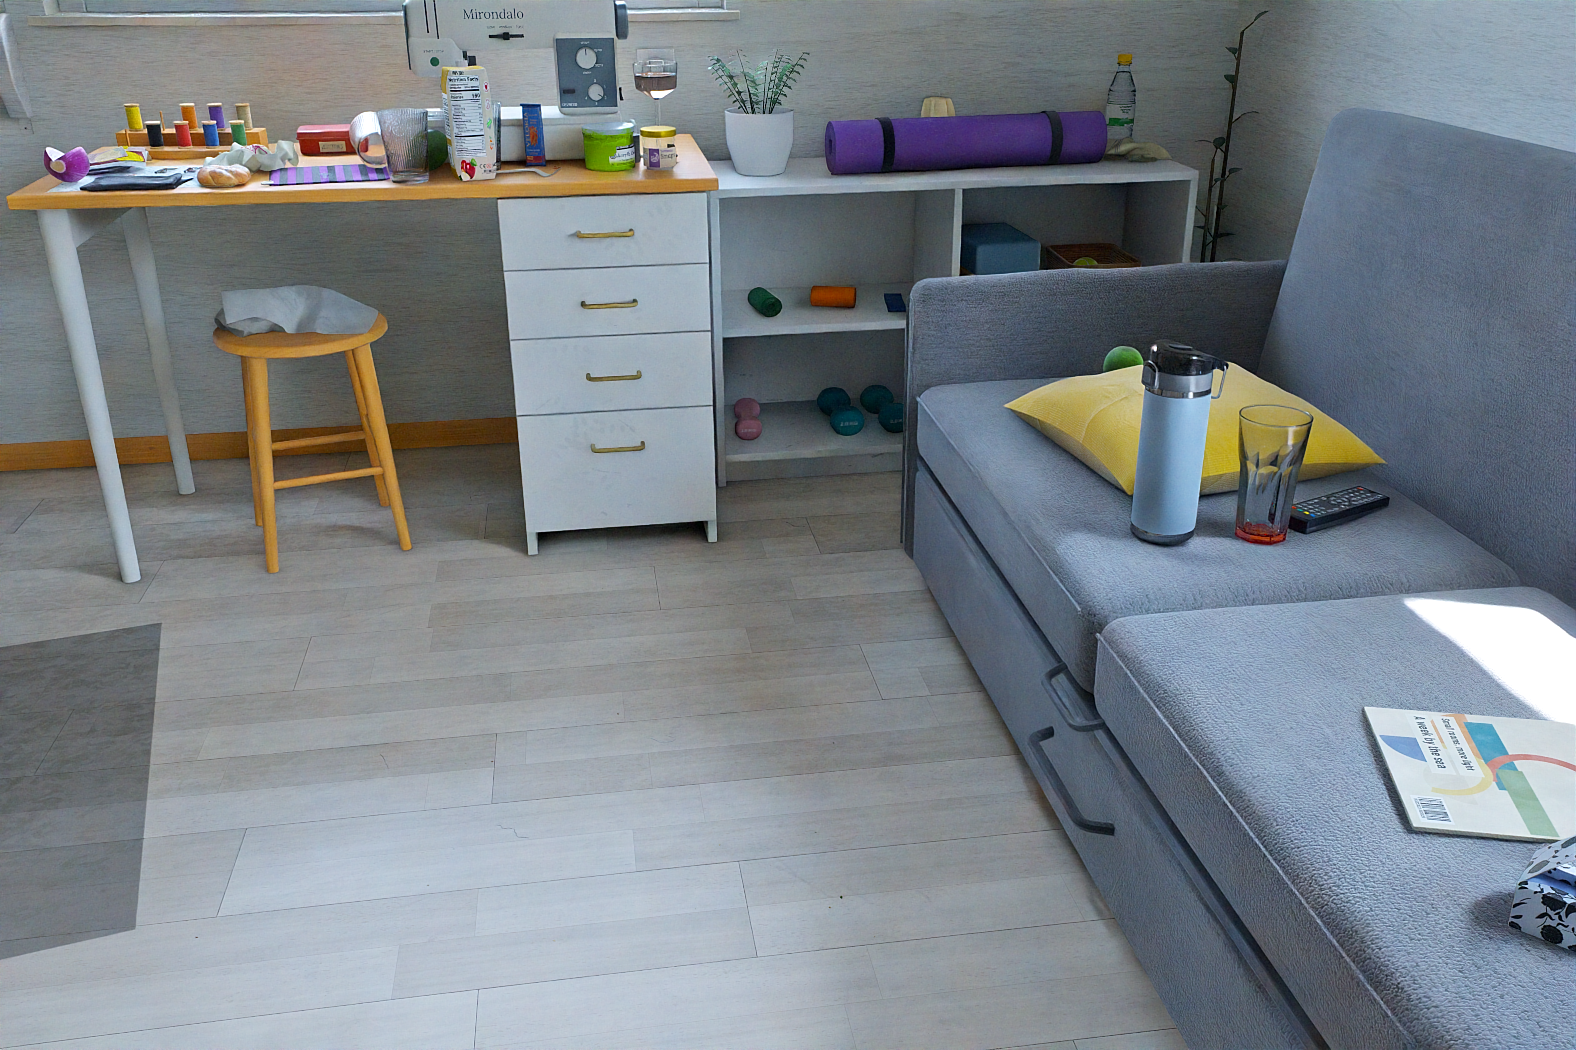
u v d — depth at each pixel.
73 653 2.483
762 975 1.718
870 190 2.971
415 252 3.253
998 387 2.430
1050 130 3.090
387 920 1.818
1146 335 2.527
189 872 1.914
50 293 3.169
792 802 2.049
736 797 2.061
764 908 1.832
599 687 2.357
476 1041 1.623
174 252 3.174
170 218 3.146
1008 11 3.251
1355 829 1.261
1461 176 2.039
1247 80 3.305
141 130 2.827
